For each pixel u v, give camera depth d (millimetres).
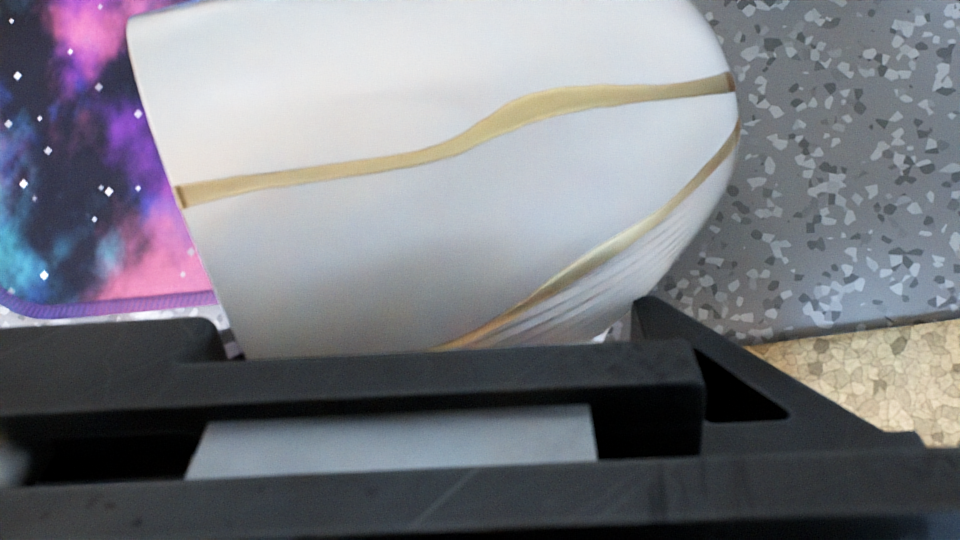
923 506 62
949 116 171
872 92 174
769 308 173
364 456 75
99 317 195
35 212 197
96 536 66
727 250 175
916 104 172
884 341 166
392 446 76
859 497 64
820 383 167
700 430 81
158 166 193
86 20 200
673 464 68
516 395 78
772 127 176
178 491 70
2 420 80
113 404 80
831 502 63
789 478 66
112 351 88
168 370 84
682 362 79
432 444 76
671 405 79
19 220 197
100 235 194
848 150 174
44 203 197
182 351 87
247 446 77
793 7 178
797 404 108
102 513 68
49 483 86
